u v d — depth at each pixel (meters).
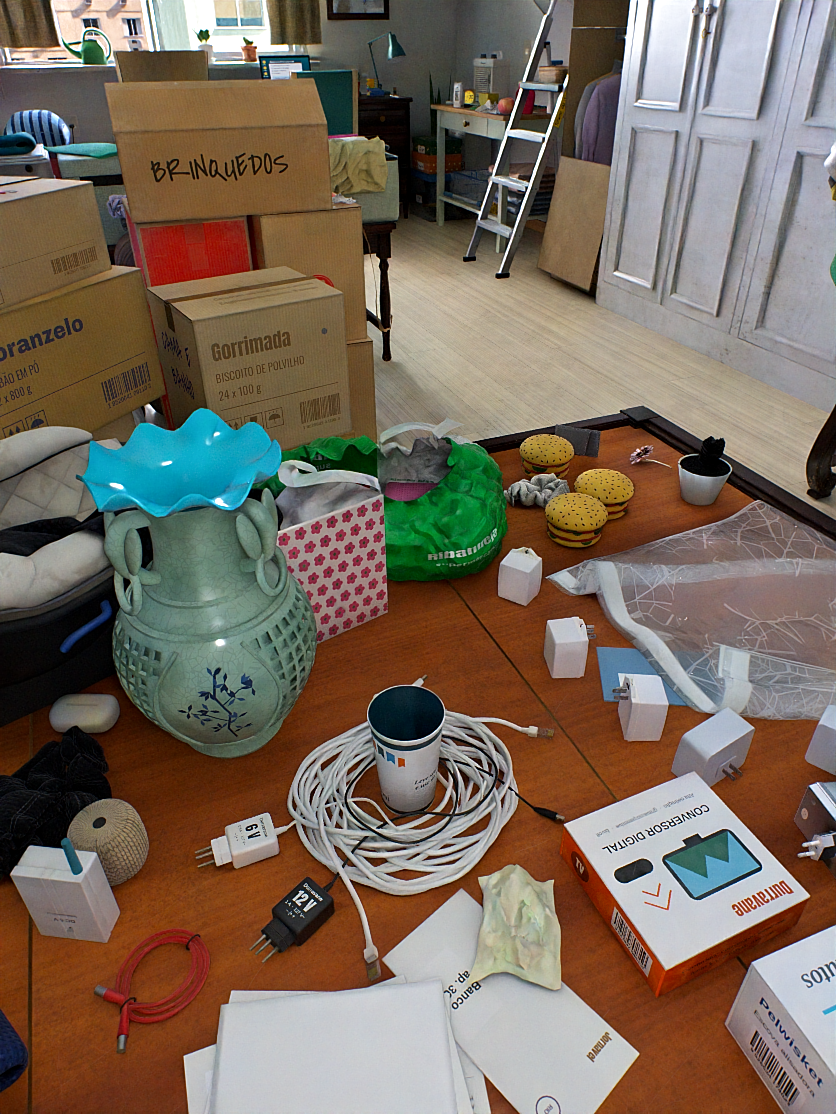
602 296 3.649
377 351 3.179
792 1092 0.638
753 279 2.796
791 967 0.650
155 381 1.731
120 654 0.869
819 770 0.960
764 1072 0.670
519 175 4.421
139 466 0.847
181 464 0.867
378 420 2.606
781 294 2.696
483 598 1.259
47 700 1.059
